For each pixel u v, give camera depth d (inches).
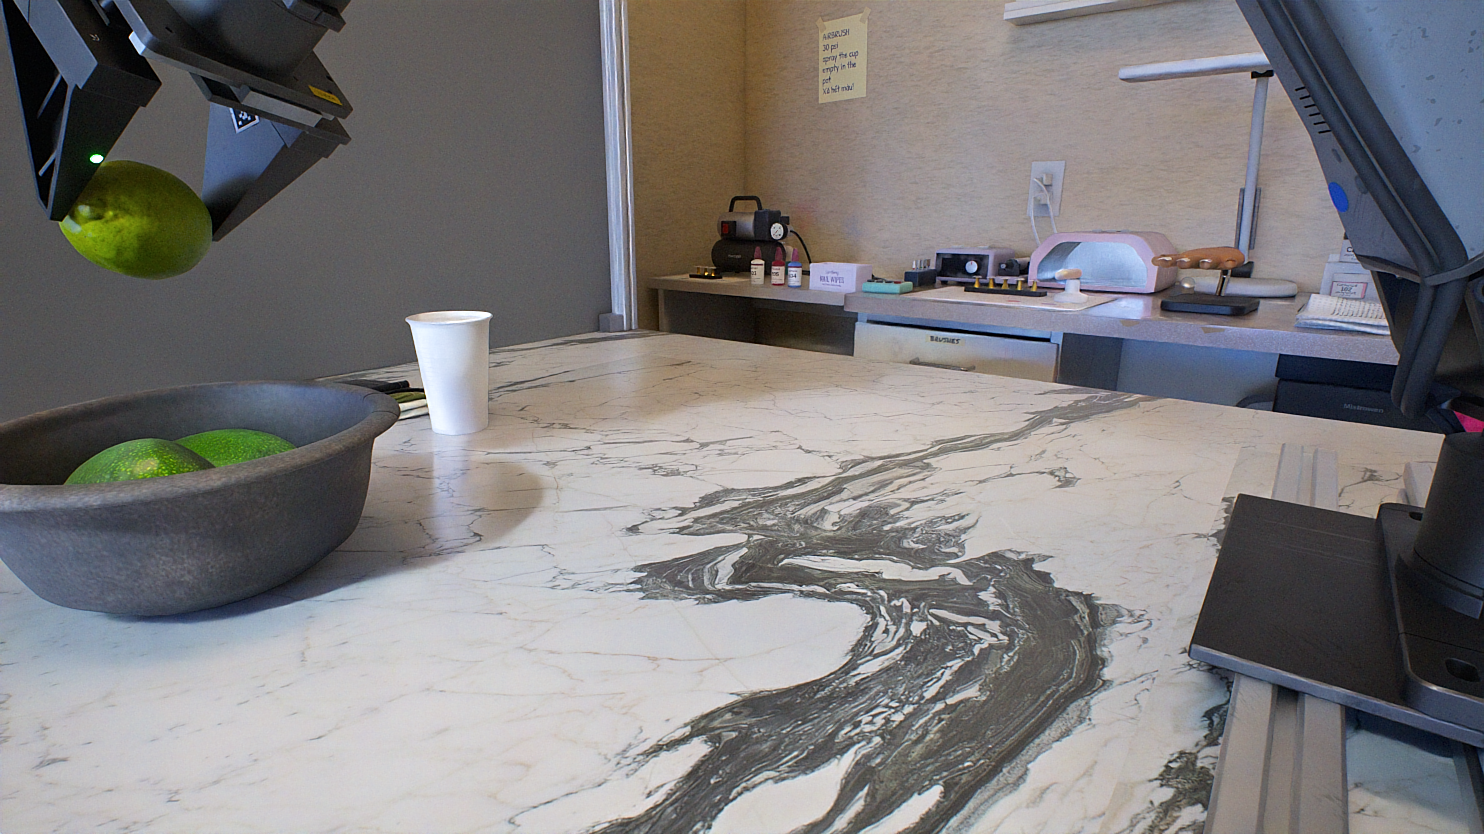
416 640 13.26
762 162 82.86
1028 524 18.09
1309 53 9.68
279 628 13.65
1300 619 11.18
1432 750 10.53
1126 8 57.75
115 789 9.87
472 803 9.62
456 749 10.58
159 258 14.31
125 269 14.19
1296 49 8.92
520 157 40.23
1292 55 8.97
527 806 9.57
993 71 65.23
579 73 42.36
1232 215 56.32
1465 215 9.14
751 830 9.19
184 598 13.08
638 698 11.68
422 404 27.92
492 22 37.64
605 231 45.85
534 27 39.58
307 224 32.40
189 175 28.79
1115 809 9.50
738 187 84.33
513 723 11.12
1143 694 11.75
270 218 31.23
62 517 11.72
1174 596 14.72
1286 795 8.41
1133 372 57.20
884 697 11.69
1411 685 9.19
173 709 11.44
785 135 80.22
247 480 12.29
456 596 14.77
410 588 15.08
